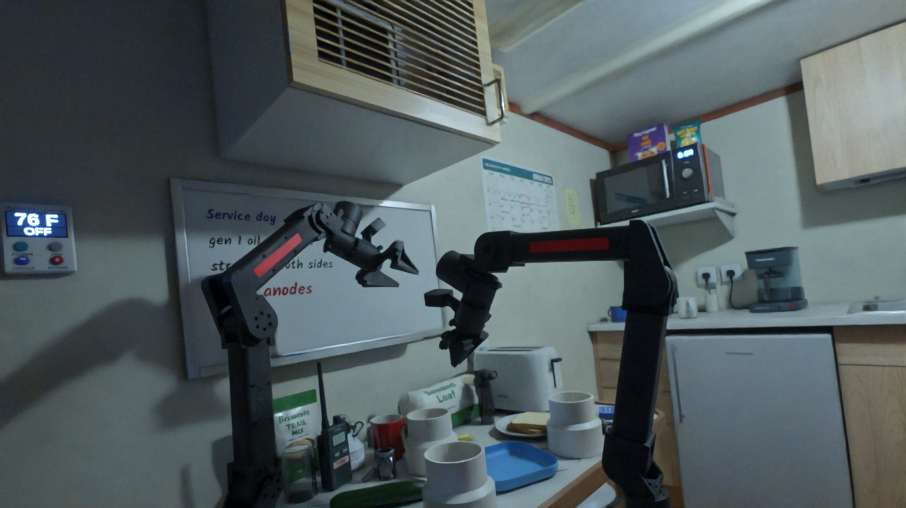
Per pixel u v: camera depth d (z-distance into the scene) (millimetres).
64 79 797
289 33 689
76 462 760
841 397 1509
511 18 1251
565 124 2120
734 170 2103
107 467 789
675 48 1514
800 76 1845
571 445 892
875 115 1532
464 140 1023
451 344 756
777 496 1581
